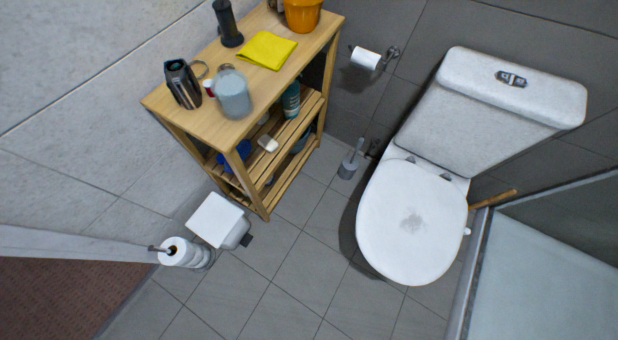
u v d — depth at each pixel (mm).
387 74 931
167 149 745
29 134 439
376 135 1265
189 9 583
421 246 763
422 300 1091
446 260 748
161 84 592
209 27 658
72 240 603
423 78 862
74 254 629
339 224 1248
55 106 450
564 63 631
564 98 607
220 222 984
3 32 358
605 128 700
